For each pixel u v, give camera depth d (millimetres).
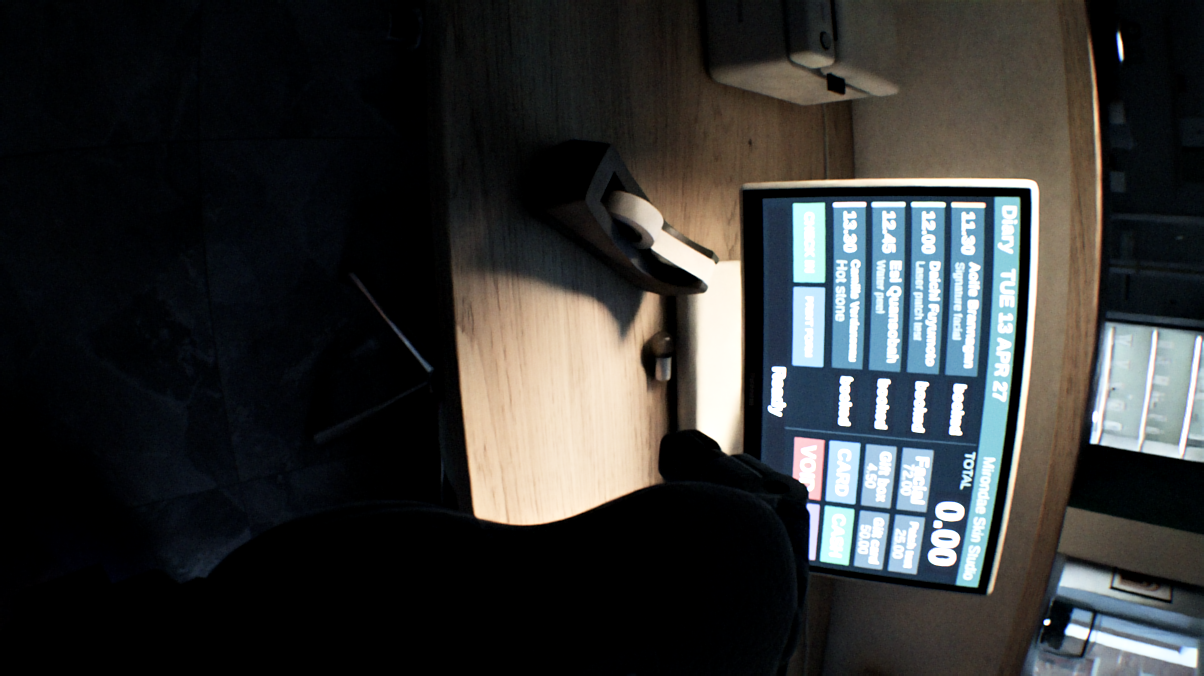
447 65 393
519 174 444
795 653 857
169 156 827
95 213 756
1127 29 2991
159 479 864
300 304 1015
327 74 988
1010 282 416
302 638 55
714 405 601
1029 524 670
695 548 80
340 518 67
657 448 580
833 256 482
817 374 506
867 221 464
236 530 962
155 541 860
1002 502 443
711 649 79
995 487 444
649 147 530
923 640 800
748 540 86
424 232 1163
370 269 1097
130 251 804
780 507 130
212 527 931
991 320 428
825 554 526
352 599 59
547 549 74
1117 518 476
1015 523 685
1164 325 3147
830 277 486
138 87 770
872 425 489
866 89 578
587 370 510
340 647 56
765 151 648
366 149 1061
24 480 628
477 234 427
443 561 65
